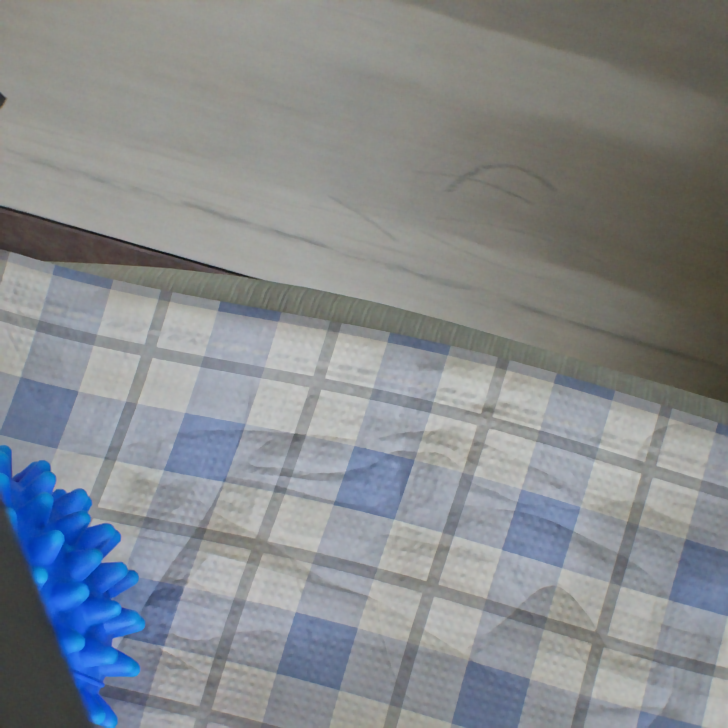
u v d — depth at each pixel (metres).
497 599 0.357
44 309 0.369
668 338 1.080
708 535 0.360
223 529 0.359
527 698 0.352
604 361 1.160
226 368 0.367
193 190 1.076
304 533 0.359
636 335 1.092
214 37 0.854
